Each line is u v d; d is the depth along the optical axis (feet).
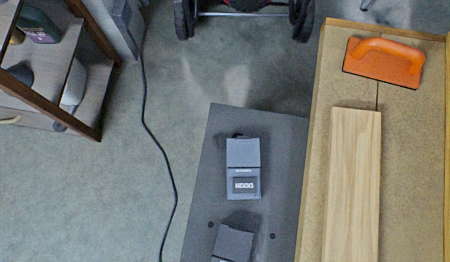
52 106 3.795
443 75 2.264
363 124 2.121
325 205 2.048
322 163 2.125
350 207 1.996
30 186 5.112
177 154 5.209
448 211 2.009
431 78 2.259
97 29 4.557
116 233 4.930
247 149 2.219
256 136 2.328
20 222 4.982
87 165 5.183
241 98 5.426
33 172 5.165
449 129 2.131
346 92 2.241
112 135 5.296
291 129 2.338
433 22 5.731
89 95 5.152
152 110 5.392
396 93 2.235
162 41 5.694
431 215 2.038
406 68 2.229
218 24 5.763
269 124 2.348
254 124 2.349
